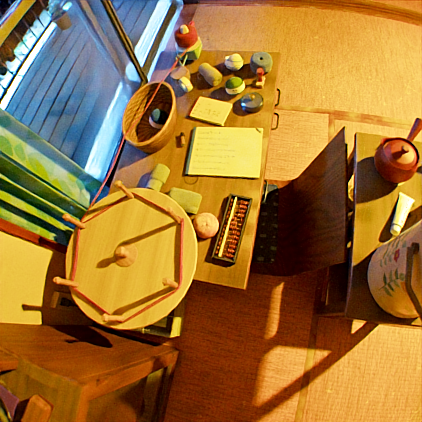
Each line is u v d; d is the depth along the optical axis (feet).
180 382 3.374
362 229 2.184
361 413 2.868
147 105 3.113
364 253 2.119
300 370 3.191
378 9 4.999
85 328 3.245
